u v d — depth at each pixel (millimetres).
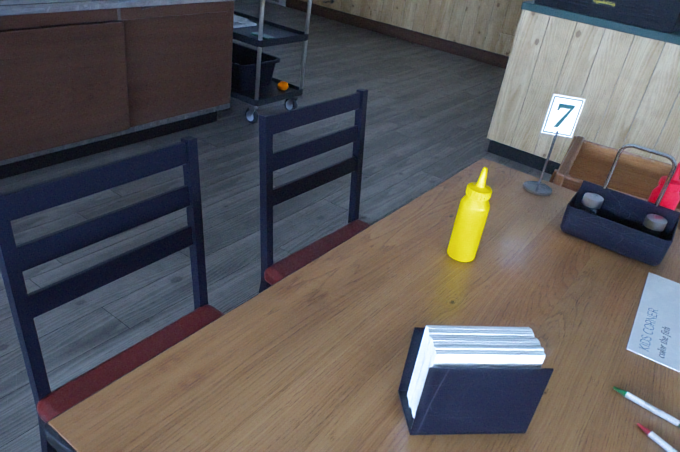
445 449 675
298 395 717
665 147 3038
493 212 1232
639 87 3013
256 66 3321
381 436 679
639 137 3095
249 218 2556
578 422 740
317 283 926
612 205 1175
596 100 3160
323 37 5893
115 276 1064
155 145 3090
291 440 658
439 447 677
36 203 896
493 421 691
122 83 2761
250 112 3501
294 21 6395
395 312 888
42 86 2450
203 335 787
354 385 744
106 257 2168
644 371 844
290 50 5250
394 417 707
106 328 1841
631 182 1745
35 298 945
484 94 4829
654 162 1692
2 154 2430
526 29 3250
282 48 5275
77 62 2534
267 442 651
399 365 787
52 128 2564
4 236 863
